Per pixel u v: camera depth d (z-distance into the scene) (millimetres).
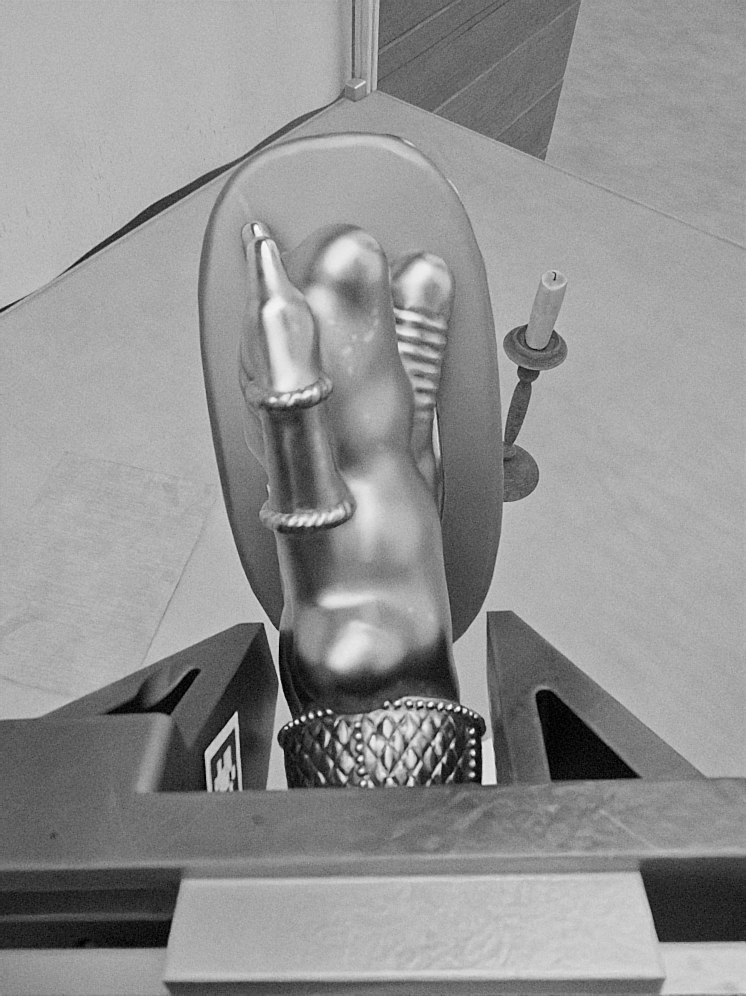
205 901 67
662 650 512
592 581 542
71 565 544
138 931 75
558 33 1798
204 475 592
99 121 686
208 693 99
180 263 738
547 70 1853
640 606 531
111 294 711
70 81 642
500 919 63
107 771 75
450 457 153
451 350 146
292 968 62
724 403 640
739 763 470
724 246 760
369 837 67
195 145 791
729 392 648
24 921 75
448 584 162
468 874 66
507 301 711
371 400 114
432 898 65
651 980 59
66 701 489
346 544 110
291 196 138
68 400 636
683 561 552
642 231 773
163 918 73
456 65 1490
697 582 542
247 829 69
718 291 722
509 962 60
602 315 701
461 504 156
